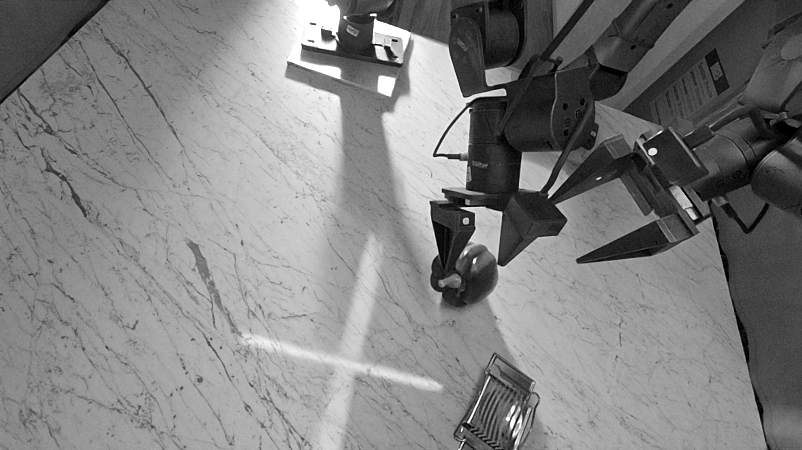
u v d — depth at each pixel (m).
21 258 0.397
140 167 0.472
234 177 0.498
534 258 0.558
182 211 0.460
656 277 0.599
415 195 0.556
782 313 0.549
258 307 0.433
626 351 0.526
